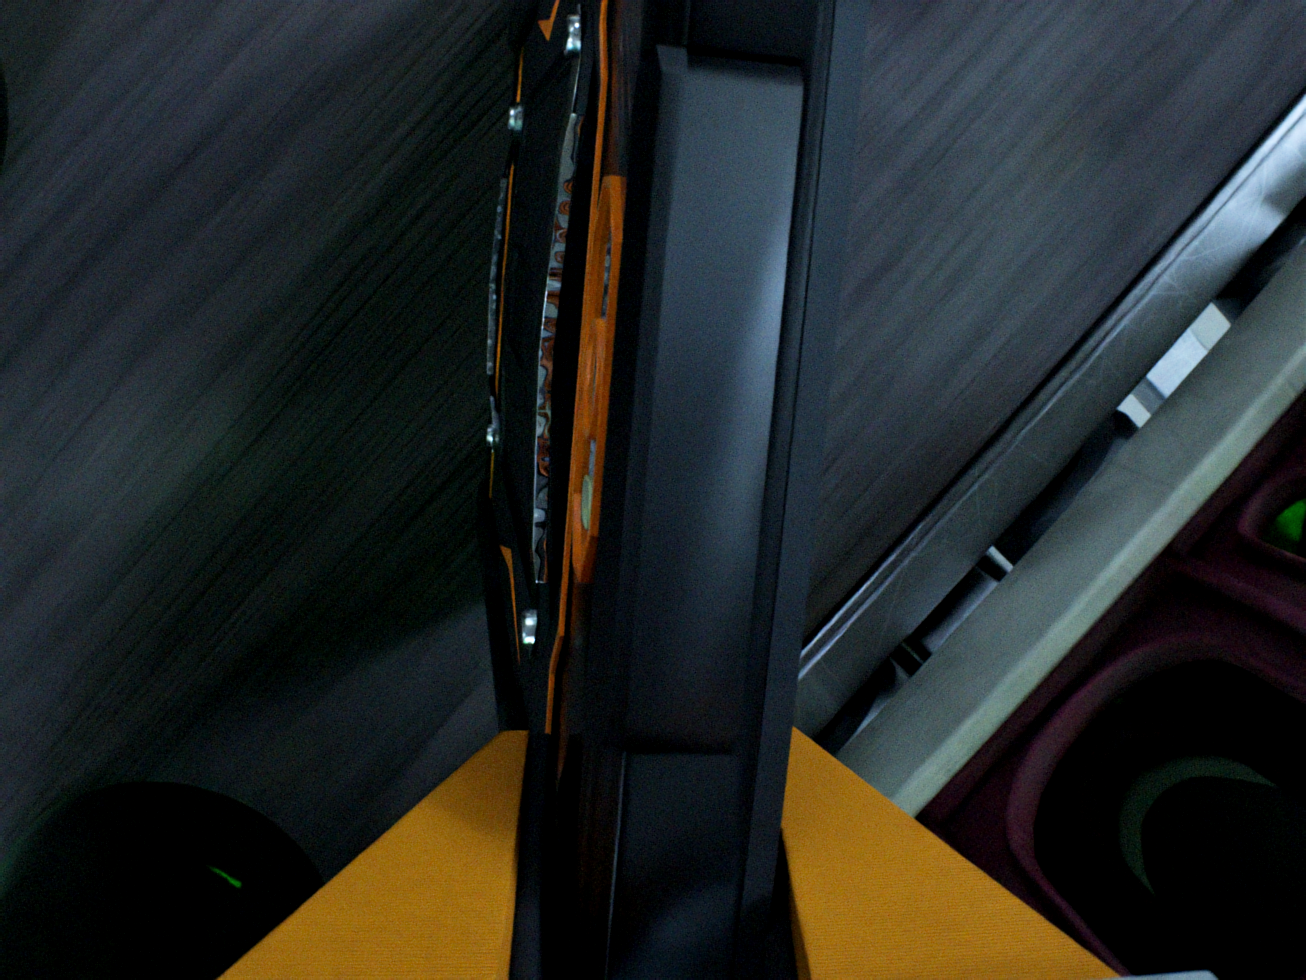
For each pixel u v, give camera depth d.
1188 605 0.305
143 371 0.303
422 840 0.109
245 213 0.300
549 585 0.131
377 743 0.328
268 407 0.309
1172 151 0.329
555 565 0.138
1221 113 0.329
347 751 0.328
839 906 0.099
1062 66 0.321
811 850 0.106
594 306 0.115
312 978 0.092
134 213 0.296
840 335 0.326
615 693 0.095
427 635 0.325
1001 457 0.341
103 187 0.294
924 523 0.341
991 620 0.325
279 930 0.097
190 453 0.309
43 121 0.290
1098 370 0.340
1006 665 0.306
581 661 0.112
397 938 0.096
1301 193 0.339
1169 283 0.338
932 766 0.304
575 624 0.117
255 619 0.318
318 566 0.318
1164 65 0.324
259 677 0.321
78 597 0.311
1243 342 0.320
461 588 0.324
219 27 0.291
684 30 0.089
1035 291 0.330
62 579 0.310
